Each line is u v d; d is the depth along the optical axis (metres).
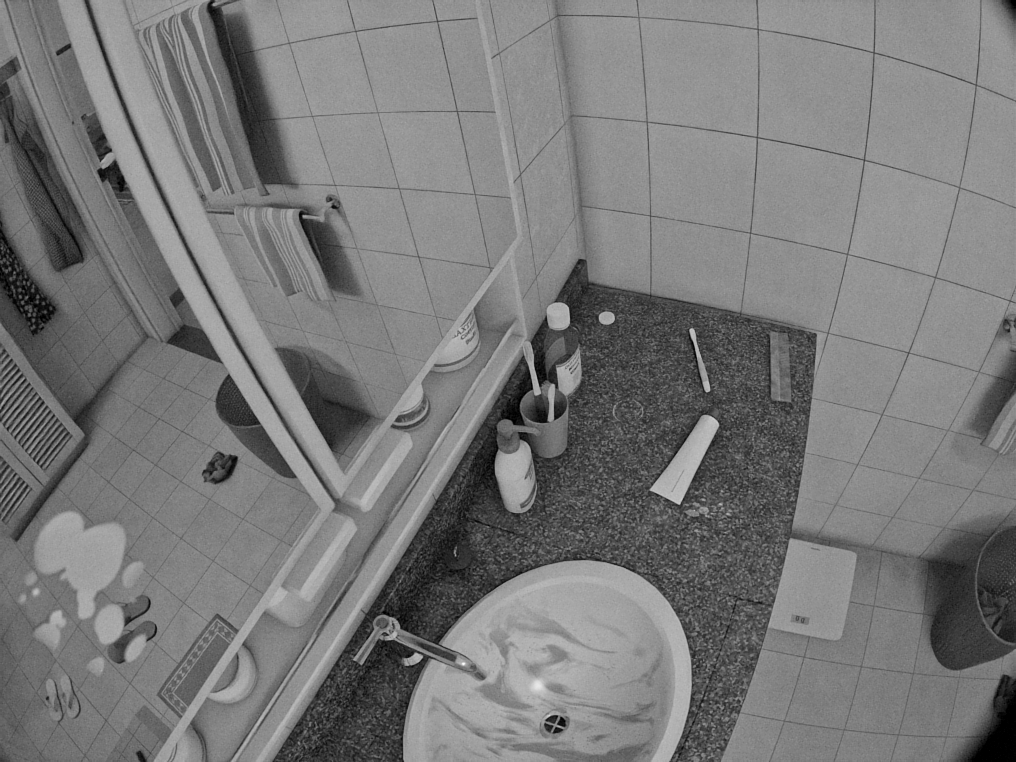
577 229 1.159
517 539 0.858
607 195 1.110
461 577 0.827
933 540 1.266
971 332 0.849
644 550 0.803
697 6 0.758
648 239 1.136
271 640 0.441
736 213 0.996
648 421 0.967
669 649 0.678
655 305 1.164
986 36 0.490
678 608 0.727
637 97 0.932
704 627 0.696
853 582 1.380
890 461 1.182
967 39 0.520
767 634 1.356
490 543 0.861
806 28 0.688
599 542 0.828
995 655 0.909
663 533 0.816
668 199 1.050
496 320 0.658
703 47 0.806
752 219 0.987
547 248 1.035
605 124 1.001
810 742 1.080
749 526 0.789
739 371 1.002
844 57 0.684
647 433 0.950
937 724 0.941
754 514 0.801
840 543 1.483
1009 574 1.025
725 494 0.837
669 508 0.843
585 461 0.935
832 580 1.387
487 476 0.950
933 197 0.744
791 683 1.228
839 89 0.728
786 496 0.807
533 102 0.866
